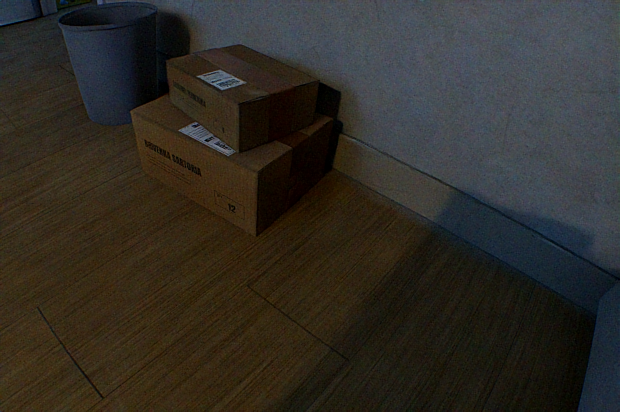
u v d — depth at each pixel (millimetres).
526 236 592
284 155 579
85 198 654
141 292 522
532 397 449
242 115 517
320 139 670
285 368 464
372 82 650
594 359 416
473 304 570
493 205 619
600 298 513
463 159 614
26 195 639
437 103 593
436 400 444
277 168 579
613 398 325
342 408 429
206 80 545
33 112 873
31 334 438
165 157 650
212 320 505
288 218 677
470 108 560
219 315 512
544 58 449
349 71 667
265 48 763
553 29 421
